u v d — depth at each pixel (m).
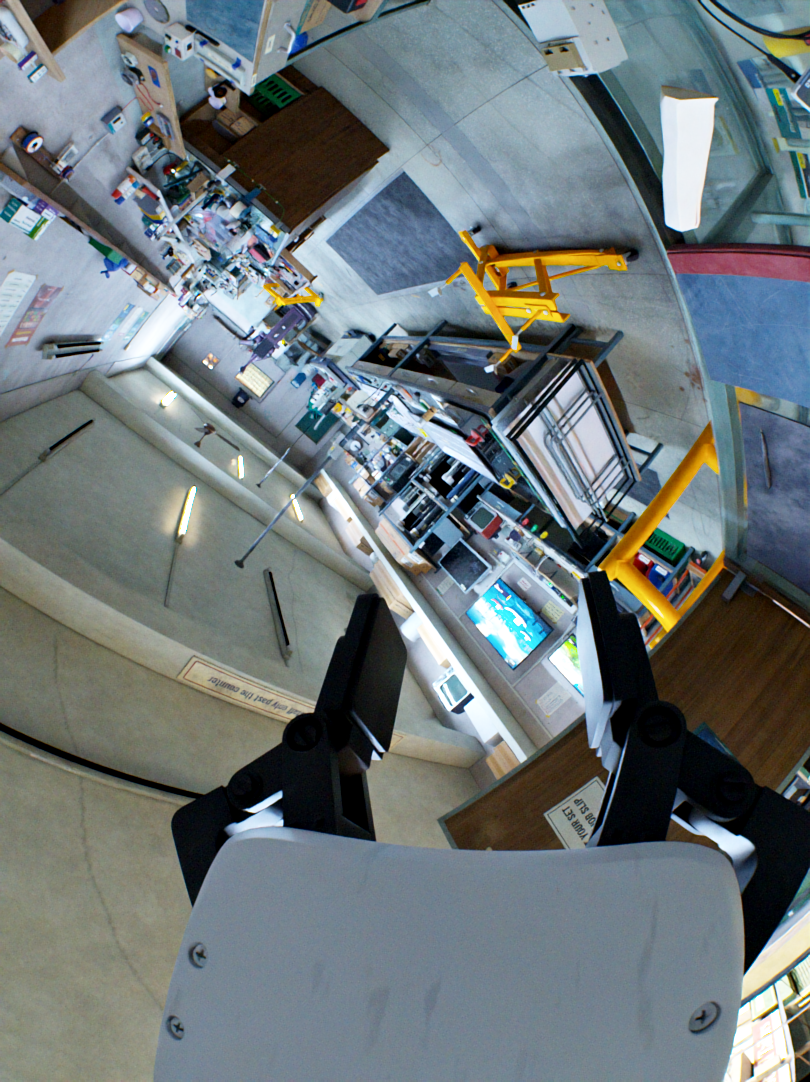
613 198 0.990
